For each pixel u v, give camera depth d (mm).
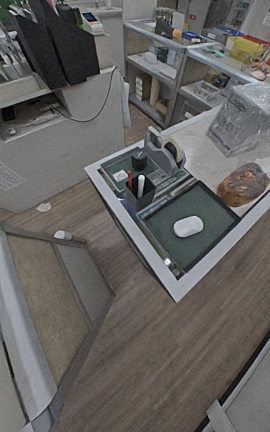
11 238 439
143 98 2169
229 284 1143
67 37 587
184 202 429
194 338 974
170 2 3218
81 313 545
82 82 768
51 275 519
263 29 2464
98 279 985
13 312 300
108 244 1252
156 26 1294
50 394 253
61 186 1415
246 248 1285
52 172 1208
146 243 377
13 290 327
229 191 391
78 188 1503
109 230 1310
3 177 968
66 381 300
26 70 684
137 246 374
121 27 2014
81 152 1231
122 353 923
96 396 818
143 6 1463
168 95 2139
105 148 1372
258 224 1401
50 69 650
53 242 682
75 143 1121
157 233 381
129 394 830
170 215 407
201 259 336
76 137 1084
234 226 379
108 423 765
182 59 1221
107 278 1129
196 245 371
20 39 638
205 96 1365
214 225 399
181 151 399
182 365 905
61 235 841
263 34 2505
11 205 1206
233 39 1776
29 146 917
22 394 238
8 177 992
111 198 435
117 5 2769
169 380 868
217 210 421
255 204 463
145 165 464
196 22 3259
